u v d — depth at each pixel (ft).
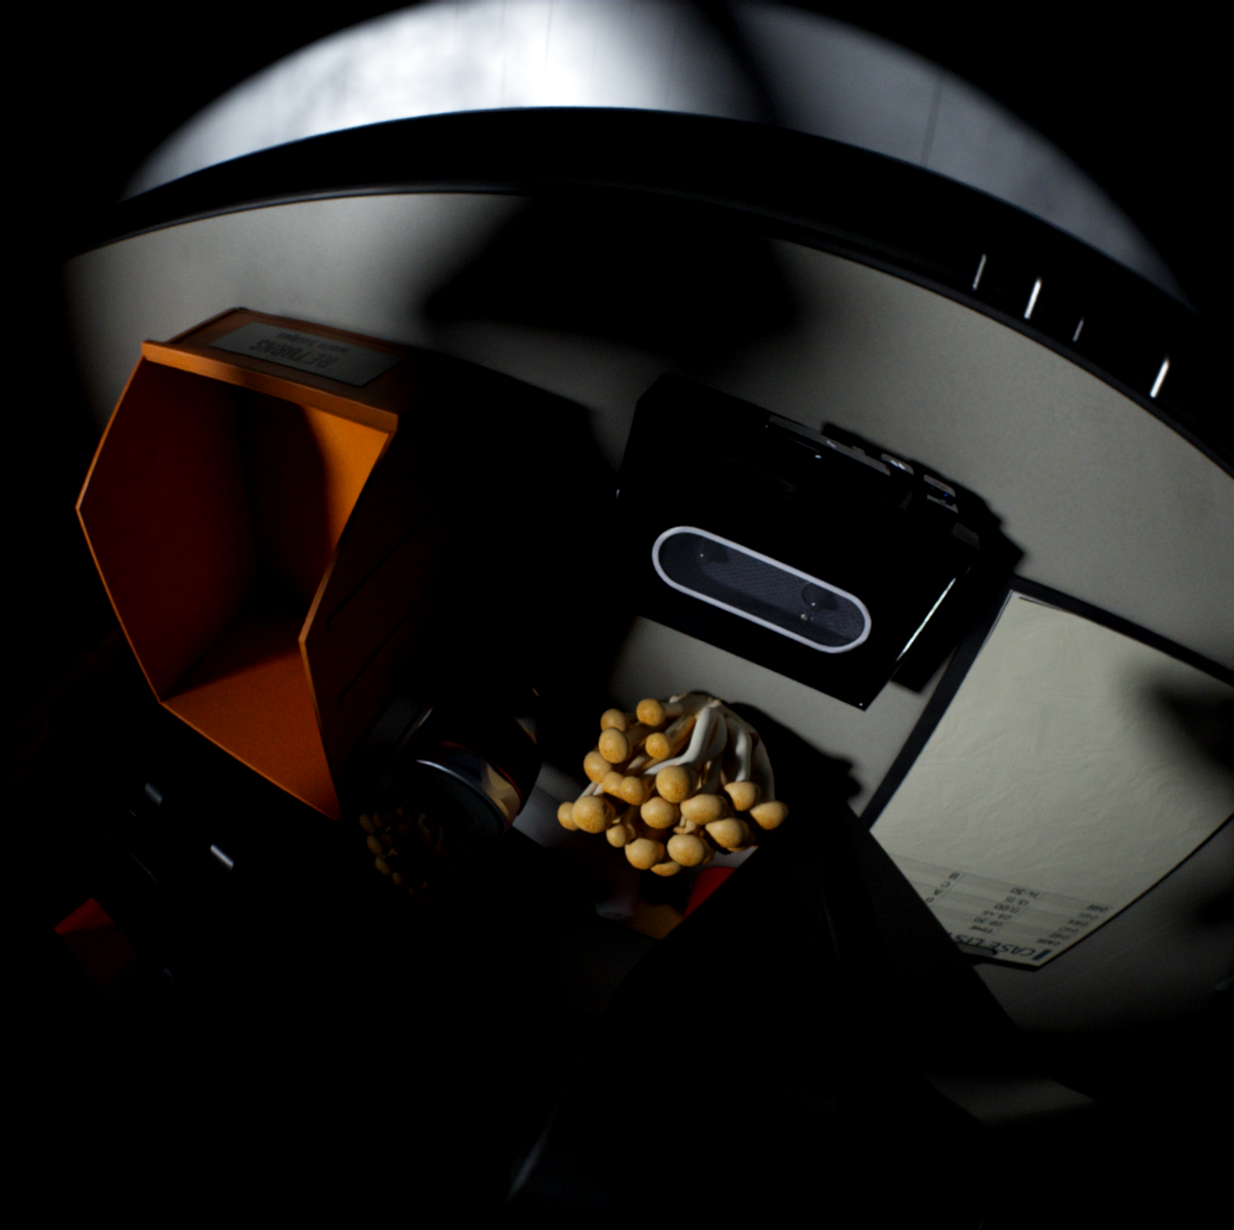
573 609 0.949
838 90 0.413
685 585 0.716
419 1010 1.613
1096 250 0.413
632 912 1.363
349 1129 1.327
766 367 0.588
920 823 0.983
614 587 0.751
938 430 0.558
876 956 0.204
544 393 0.703
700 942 0.185
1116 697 0.653
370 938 1.733
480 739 0.898
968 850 0.987
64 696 1.367
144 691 2.114
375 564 0.682
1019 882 0.998
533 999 1.688
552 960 1.727
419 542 0.775
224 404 0.826
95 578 1.637
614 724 0.933
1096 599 0.595
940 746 0.847
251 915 1.698
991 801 0.882
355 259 0.624
